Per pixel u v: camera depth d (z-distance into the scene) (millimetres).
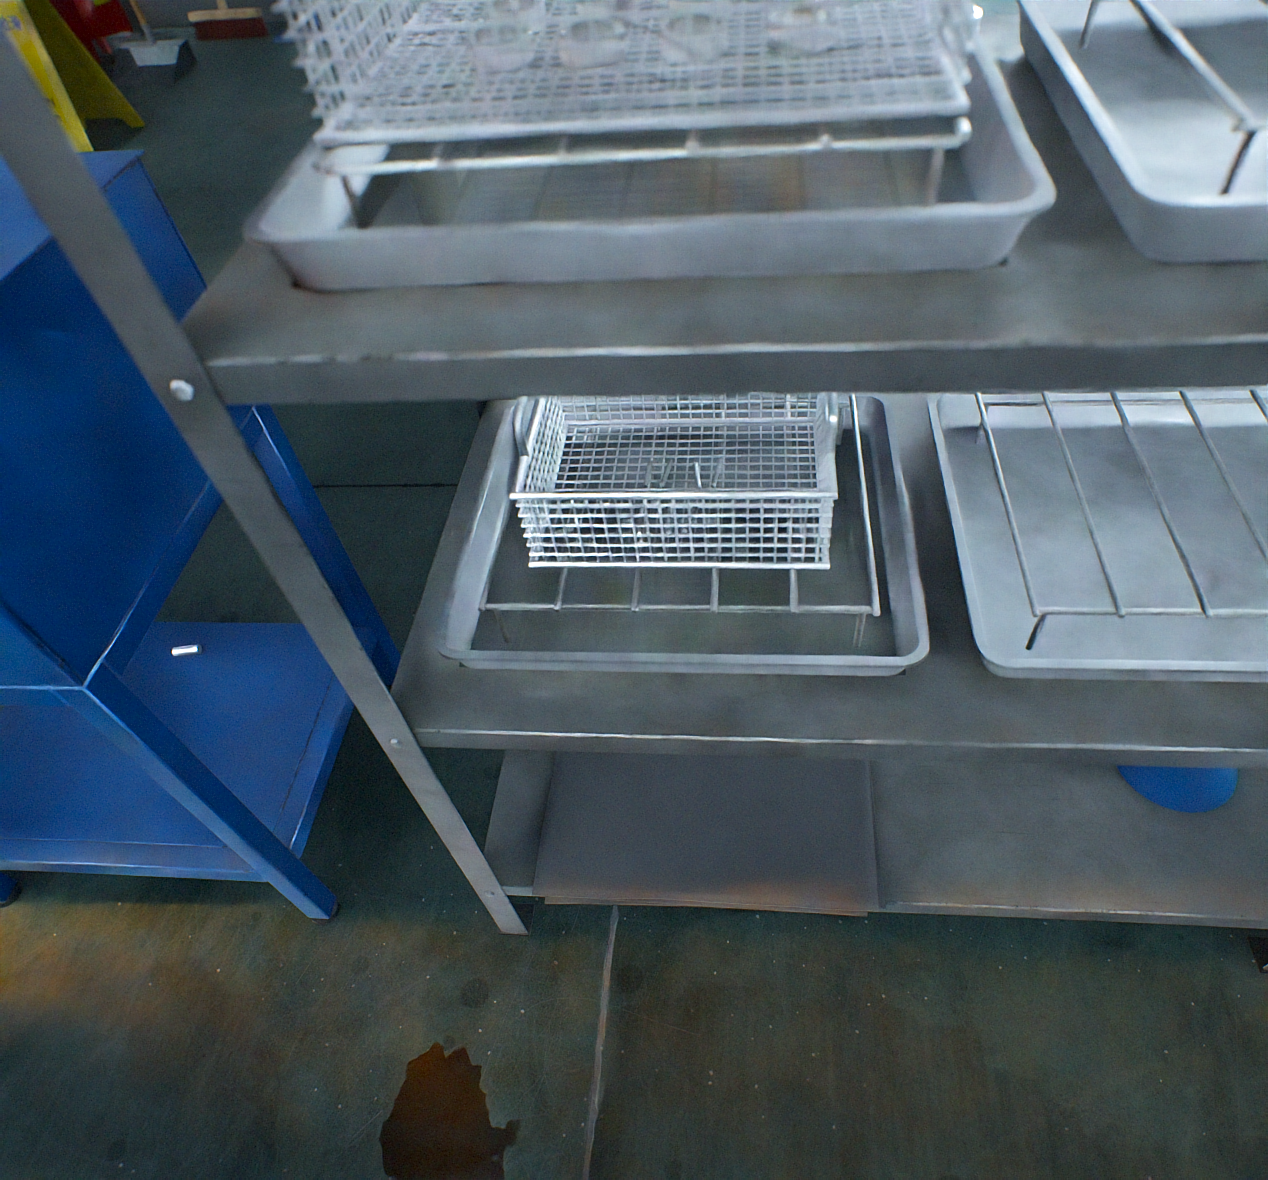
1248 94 558
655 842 1026
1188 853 982
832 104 431
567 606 747
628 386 447
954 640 763
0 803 1132
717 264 456
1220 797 1008
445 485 1741
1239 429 906
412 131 455
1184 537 815
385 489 1748
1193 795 1004
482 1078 1032
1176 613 693
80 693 734
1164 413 914
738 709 735
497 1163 974
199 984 1131
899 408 977
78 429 720
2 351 647
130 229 778
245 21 3730
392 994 1104
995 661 698
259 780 1124
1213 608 759
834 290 452
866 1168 944
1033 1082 985
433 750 1338
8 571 654
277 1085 1045
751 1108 990
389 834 1251
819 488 800
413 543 1640
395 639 1489
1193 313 415
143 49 3613
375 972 1124
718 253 450
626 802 1063
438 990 1103
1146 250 441
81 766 1160
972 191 501
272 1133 1012
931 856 1004
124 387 772
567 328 447
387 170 462
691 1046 1038
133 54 3631
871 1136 963
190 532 866
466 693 767
